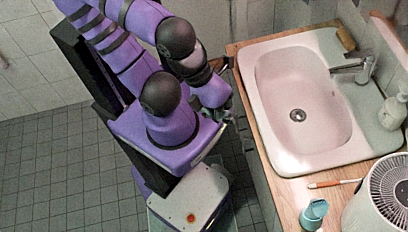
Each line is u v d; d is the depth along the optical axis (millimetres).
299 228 1008
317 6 1601
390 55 1115
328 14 1504
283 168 1083
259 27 2185
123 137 1111
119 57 843
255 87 1251
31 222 2033
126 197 2038
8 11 1754
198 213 1674
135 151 1321
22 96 2280
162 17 654
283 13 2128
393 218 764
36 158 2250
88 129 2315
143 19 643
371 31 1193
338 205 1027
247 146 1592
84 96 2396
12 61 2002
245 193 1964
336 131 1255
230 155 2092
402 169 781
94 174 2140
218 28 2244
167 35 631
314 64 1336
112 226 1961
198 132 1062
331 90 1262
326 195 1046
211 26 2218
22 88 2217
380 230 762
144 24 644
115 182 2096
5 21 1798
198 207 1689
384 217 723
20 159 2265
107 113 1152
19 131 2377
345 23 1368
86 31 805
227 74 2404
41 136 2333
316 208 882
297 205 1042
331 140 1252
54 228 1997
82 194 2082
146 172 1516
